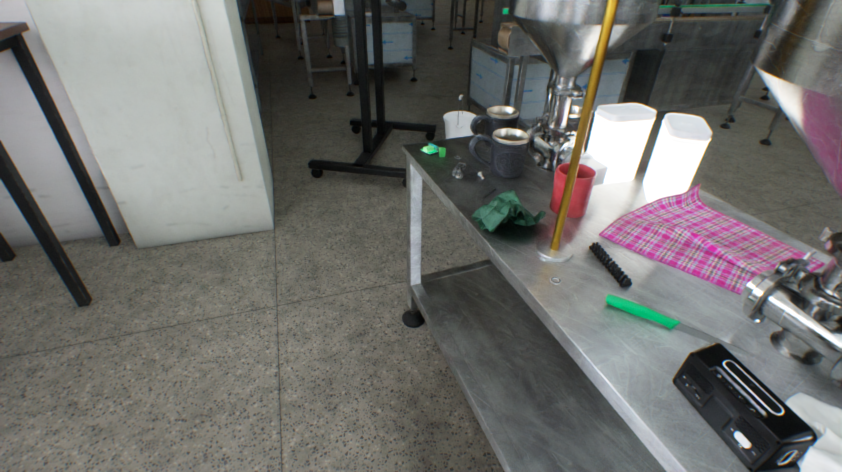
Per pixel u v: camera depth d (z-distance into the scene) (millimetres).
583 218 927
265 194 2021
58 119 1661
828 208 2426
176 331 1568
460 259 1963
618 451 1022
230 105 1761
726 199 2492
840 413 506
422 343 1543
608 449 1026
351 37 4200
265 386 1381
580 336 644
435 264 1929
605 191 1033
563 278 756
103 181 1930
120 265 1880
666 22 2538
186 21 1561
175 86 1663
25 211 1417
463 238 2106
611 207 969
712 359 532
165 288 1761
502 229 885
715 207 978
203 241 2042
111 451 1196
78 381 1383
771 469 476
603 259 792
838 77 370
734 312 693
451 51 5885
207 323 1604
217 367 1439
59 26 1460
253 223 2084
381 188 2523
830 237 551
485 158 1182
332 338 1555
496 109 1251
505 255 810
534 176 1094
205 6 1553
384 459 1192
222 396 1348
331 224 2188
